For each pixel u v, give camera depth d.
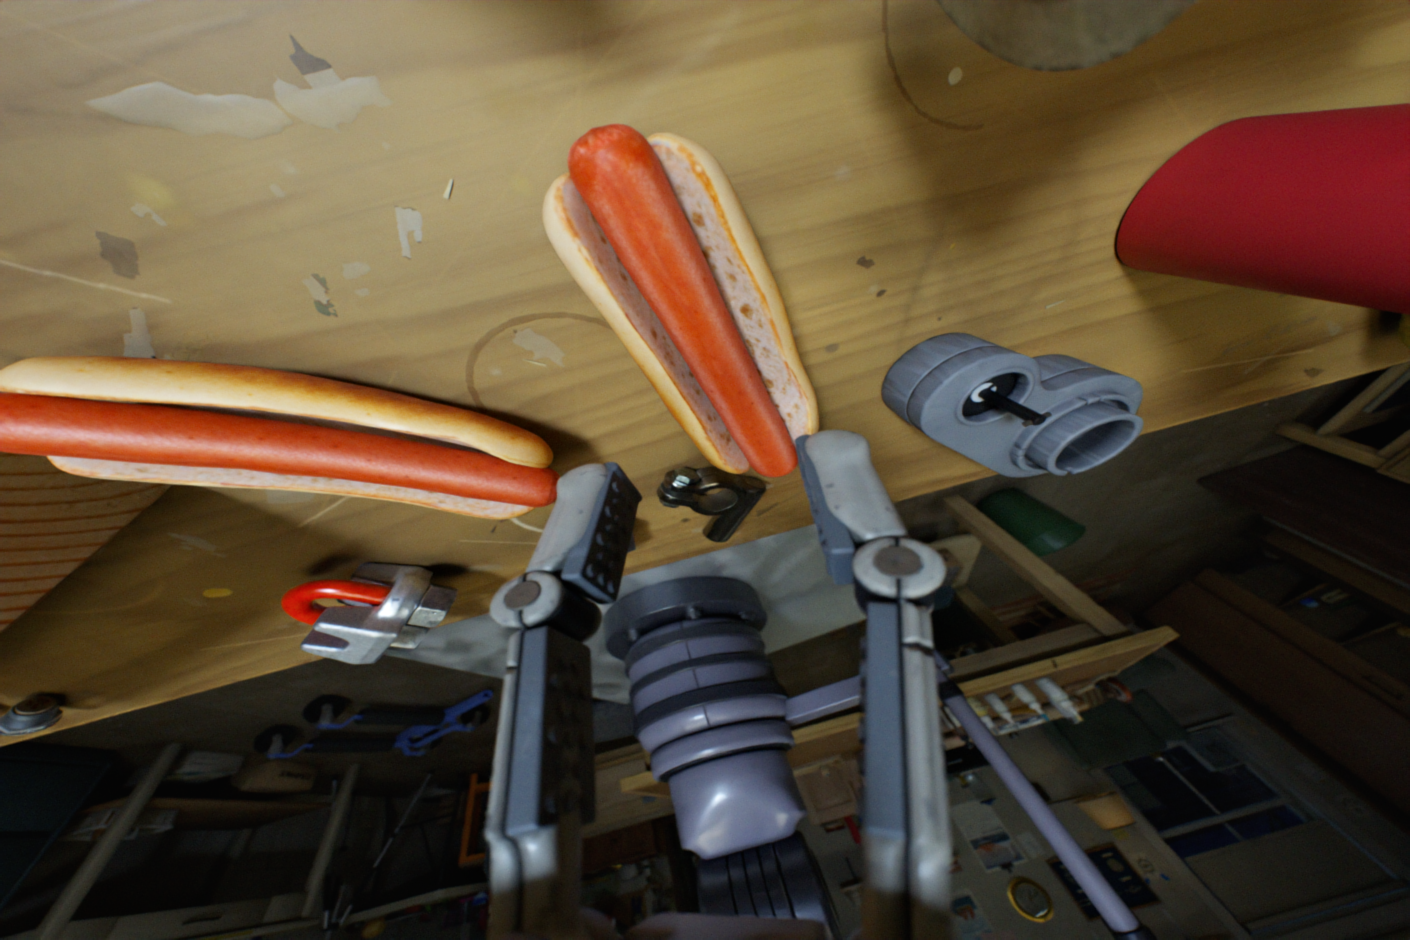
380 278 0.123
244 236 0.110
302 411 0.119
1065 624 2.728
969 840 2.999
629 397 0.170
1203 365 0.232
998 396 0.170
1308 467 1.881
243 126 0.096
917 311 0.169
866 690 0.051
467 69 0.097
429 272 0.124
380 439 0.136
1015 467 0.216
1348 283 0.117
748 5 0.098
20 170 0.094
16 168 0.093
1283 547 2.563
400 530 0.197
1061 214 0.152
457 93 0.099
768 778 0.393
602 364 0.157
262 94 0.093
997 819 3.054
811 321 0.162
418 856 3.128
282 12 0.086
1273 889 2.586
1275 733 3.114
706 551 0.265
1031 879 2.802
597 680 0.722
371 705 1.935
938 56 0.112
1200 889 2.620
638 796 2.141
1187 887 2.646
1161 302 0.192
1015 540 1.435
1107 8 0.059
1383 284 0.111
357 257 0.118
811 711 0.455
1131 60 0.122
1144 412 0.253
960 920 2.726
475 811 3.096
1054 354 0.201
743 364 0.134
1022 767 3.253
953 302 0.169
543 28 0.094
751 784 0.386
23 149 0.092
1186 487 2.044
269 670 0.261
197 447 0.115
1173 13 0.055
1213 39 0.122
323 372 0.138
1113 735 3.068
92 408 0.108
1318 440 1.697
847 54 0.108
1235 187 0.128
